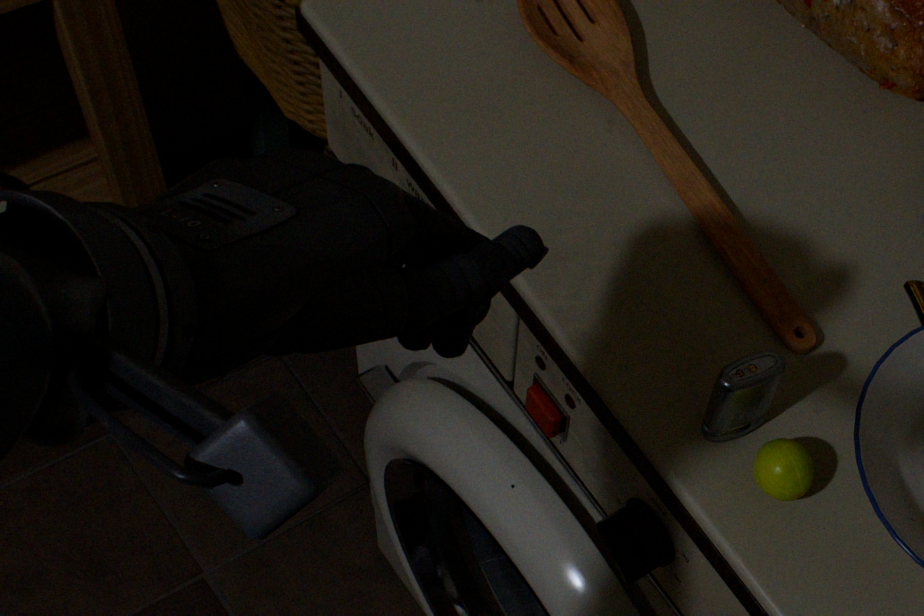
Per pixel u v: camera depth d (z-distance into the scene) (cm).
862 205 82.5
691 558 76.9
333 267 43.2
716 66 85.0
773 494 70.9
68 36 108.7
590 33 83.0
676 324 76.2
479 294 48.1
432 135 78.5
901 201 83.3
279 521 32.0
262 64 122.4
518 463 91.0
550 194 78.3
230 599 150.2
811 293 78.9
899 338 78.8
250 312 40.7
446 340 52.7
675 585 81.2
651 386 74.1
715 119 83.2
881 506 68.9
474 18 82.8
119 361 34.9
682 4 86.7
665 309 76.5
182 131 170.1
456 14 82.7
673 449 72.7
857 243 81.2
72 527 150.3
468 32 82.3
